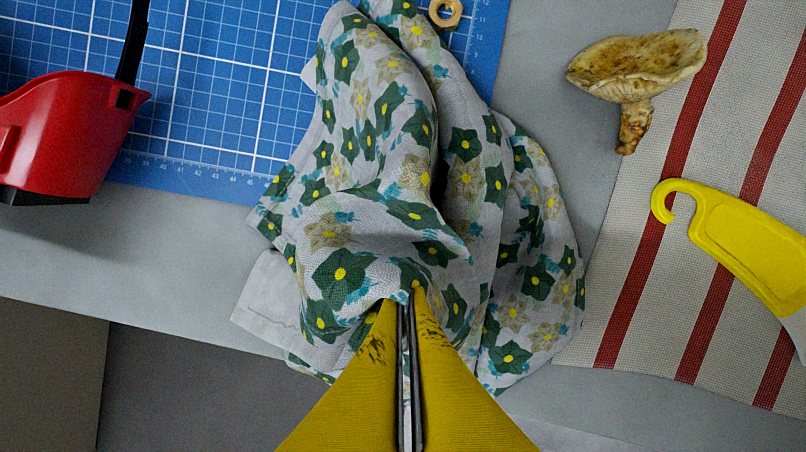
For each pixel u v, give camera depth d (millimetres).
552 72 246
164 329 249
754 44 247
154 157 240
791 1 246
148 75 238
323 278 133
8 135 176
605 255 251
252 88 239
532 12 243
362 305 126
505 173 205
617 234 251
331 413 86
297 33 238
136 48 206
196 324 249
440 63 196
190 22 236
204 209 245
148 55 237
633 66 225
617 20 245
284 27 238
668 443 260
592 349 255
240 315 231
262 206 241
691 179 250
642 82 203
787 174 252
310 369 250
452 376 97
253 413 1120
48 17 235
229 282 248
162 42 237
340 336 142
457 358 103
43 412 917
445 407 89
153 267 246
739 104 249
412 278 128
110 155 214
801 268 250
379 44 188
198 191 242
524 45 244
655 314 254
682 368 256
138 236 245
